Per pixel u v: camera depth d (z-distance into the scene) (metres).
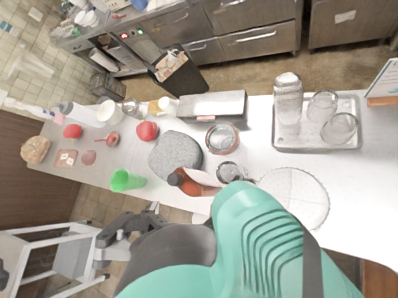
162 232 0.114
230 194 0.071
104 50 2.469
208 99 0.585
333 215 0.421
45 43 1.903
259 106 0.579
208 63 1.835
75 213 2.199
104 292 1.709
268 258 0.065
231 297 0.063
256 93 1.654
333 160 0.453
